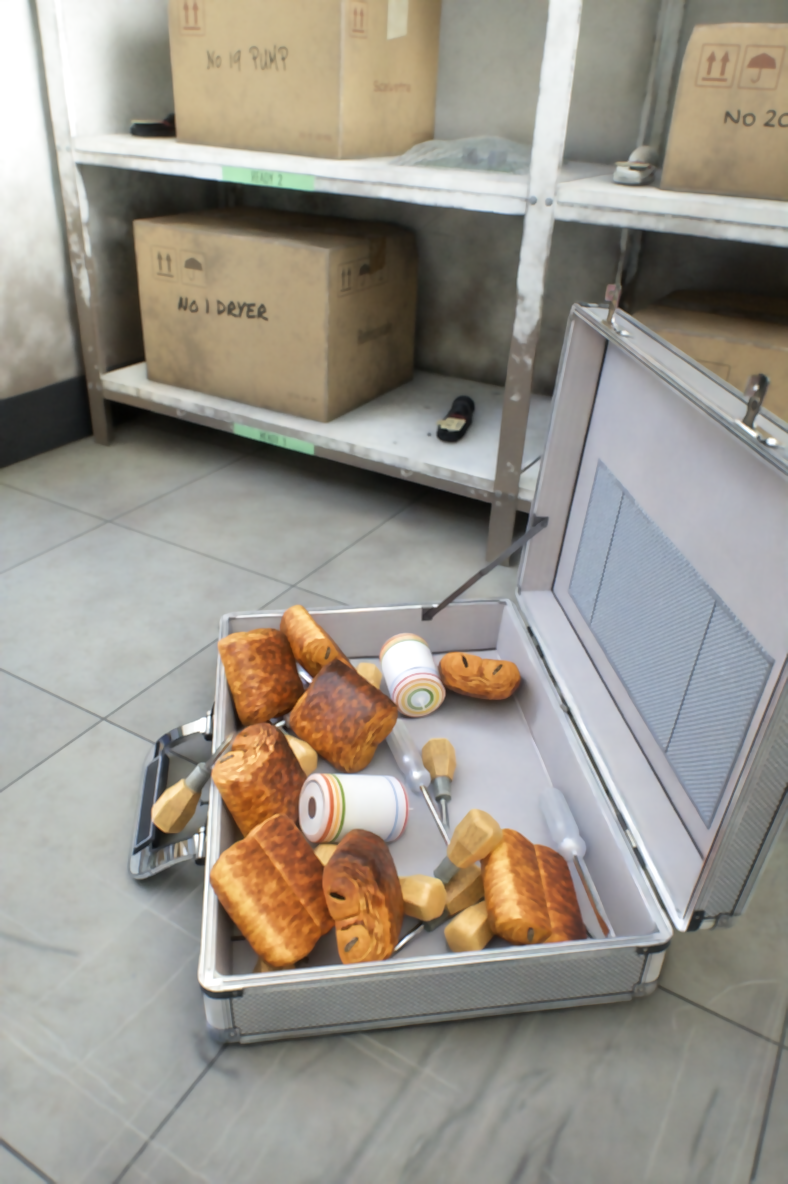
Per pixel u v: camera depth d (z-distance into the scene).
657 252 1.322
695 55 0.924
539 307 1.041
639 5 1.202
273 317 1.301
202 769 0.727
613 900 0.681
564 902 0.660
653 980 0.626
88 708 0.914
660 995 0.653
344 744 0.803
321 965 0.651
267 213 1.481
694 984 0.662
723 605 0.622
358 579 1.171
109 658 0.992
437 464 1.213
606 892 0.694
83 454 1.501
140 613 1.076
